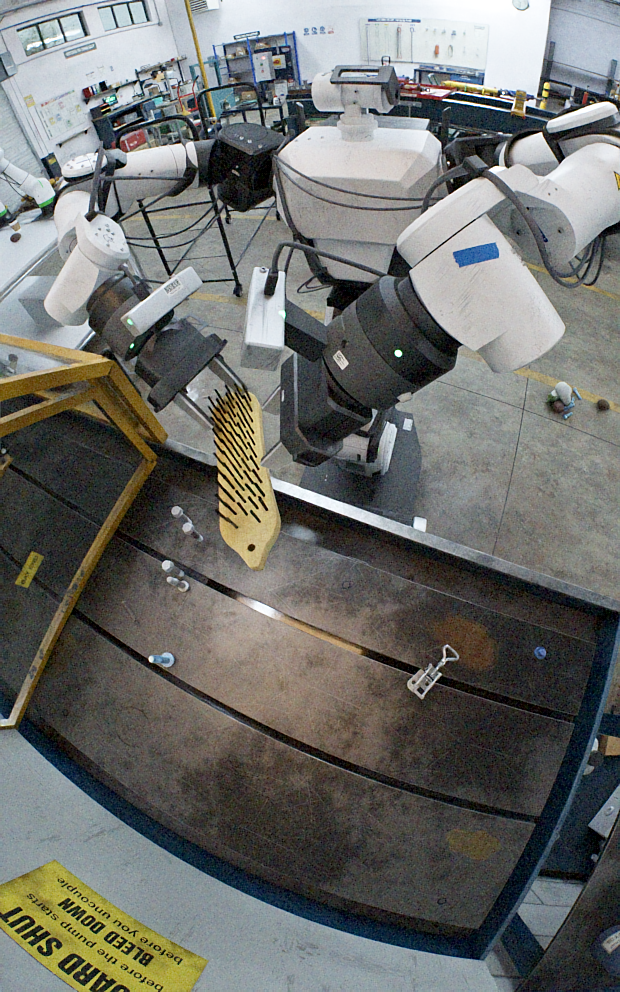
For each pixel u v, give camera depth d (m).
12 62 2.712
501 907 0.383
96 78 4.423
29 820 0.349
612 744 0.899
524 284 0.203
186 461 0.873
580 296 2.211
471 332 0.228
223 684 0.615
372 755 0.542
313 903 0.450
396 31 4.204
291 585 0.689
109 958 0.179
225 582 0.701
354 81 0.343
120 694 0.612
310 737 0.565
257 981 0.222
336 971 0.270
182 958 0.227
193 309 2.388
